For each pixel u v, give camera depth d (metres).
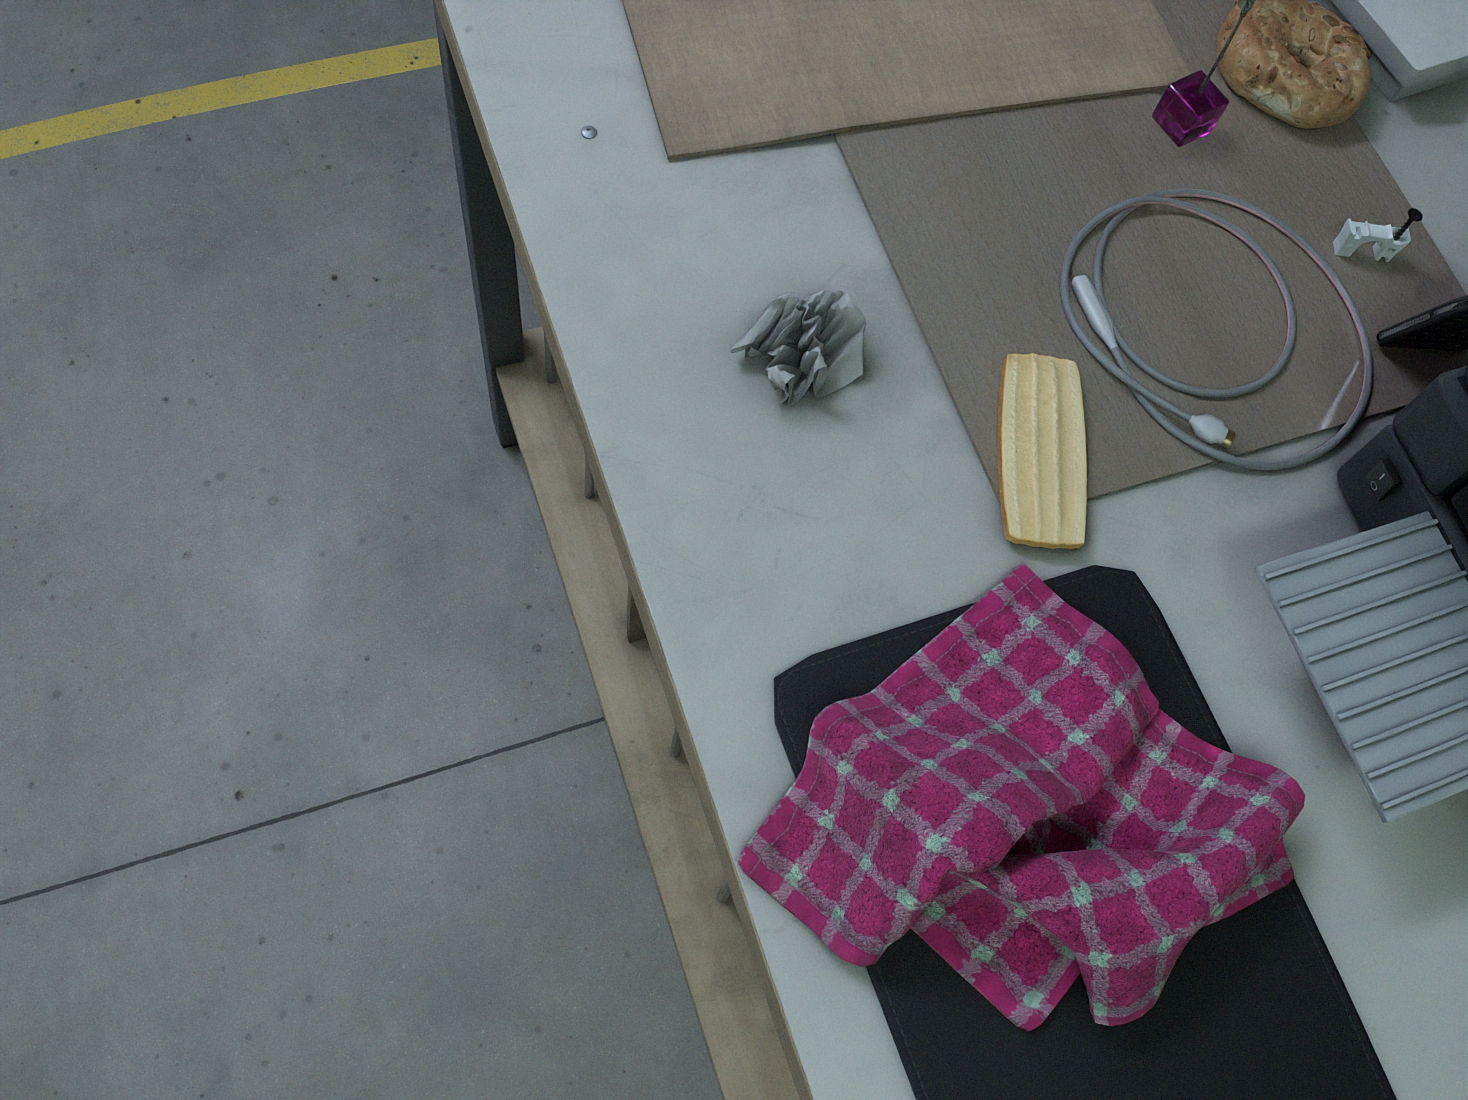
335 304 1.629
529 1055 1.311
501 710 1.448
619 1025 1.333
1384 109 0.726
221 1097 1.261
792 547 0.574
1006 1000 0.501
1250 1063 0.506
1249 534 0.604
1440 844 0.554
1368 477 0.584
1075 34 0.710
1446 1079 0.514
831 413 0.604
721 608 0.559
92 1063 1.257
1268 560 0.600
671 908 1.201
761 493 0.583
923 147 0.670
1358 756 0.507
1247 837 0.503
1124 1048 0.503
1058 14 0.714
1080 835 0.531
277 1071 1.277
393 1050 1.298
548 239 0.624
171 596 1.456
